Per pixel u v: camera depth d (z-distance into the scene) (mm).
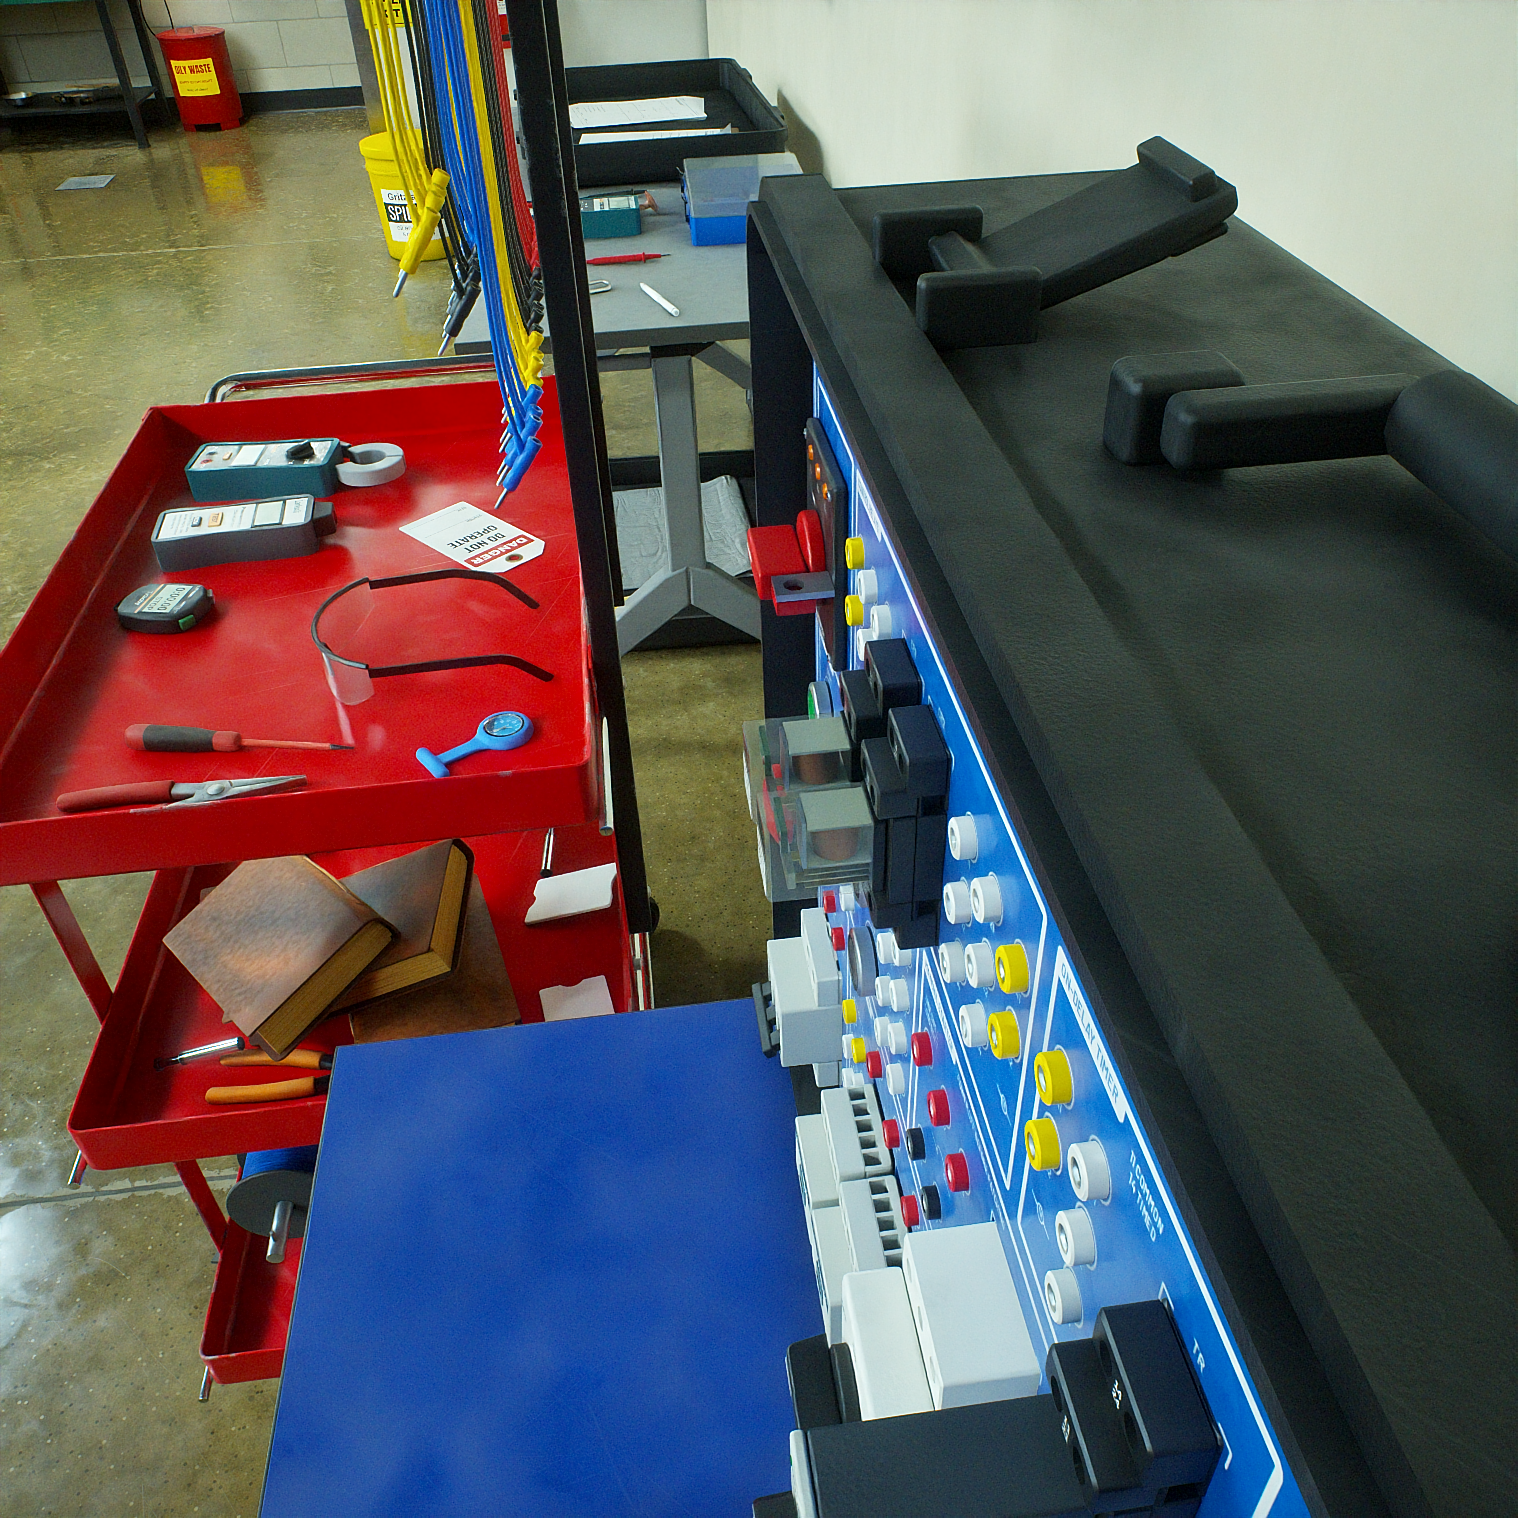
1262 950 176
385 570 1193
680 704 2399
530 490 1314
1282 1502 196
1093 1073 267
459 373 1480
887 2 1842
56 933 1052
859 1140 564
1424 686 233
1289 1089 158
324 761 968
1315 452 292
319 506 1233
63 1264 1536
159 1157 1057
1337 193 770
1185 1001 169
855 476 473
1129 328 377
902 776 373
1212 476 301
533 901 1291
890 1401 350
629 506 2985
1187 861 190
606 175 2384
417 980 1113
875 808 377
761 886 2010
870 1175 555
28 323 4175
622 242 2133
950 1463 239
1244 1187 155
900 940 408
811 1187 565
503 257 970
